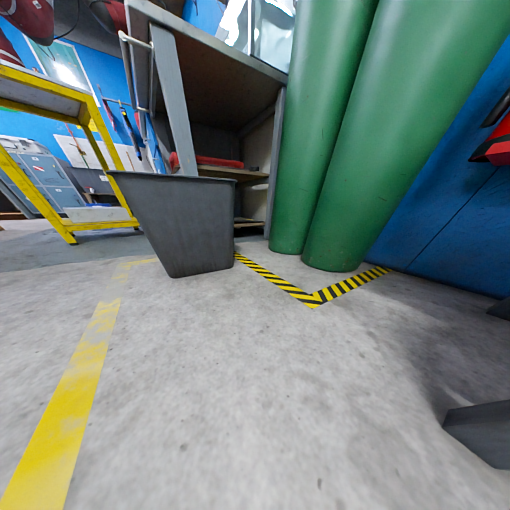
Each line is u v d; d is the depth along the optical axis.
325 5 0.329
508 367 0.241
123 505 0.128
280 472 0.145
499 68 0.313
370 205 0.401
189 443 0.162
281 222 0.666
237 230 1.362
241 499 0.131
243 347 0.269
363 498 0.133
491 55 0.253
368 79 0.308
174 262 0.461
